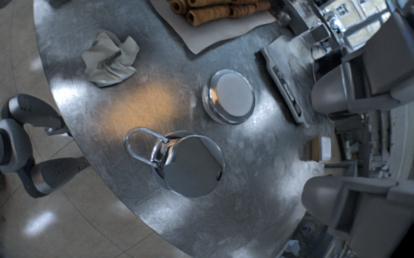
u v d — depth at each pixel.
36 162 0.620
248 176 0.292
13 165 0.149
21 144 0.193
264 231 0.275
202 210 0.236
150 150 0.230
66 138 0.781
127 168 0.208
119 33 0.252
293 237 1.124
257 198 0.288
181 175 0.177
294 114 0.378
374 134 1.894
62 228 0.552
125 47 0.229
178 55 0.292
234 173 0.280
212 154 0.201
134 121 0.231
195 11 0.287
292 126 0.395
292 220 0.323
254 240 0.258
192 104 0.279
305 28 0.484
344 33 1.937
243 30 0.394
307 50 0.618
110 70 0.218
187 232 0.213
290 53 0.445
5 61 0.559
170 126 0.253
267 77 0.392
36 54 0.750
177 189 0.171
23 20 0.668
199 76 0.300
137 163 0.217
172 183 0.170
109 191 0.819
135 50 0.229
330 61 0.462
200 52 0.316
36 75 0.737
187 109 0.273
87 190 0.754
